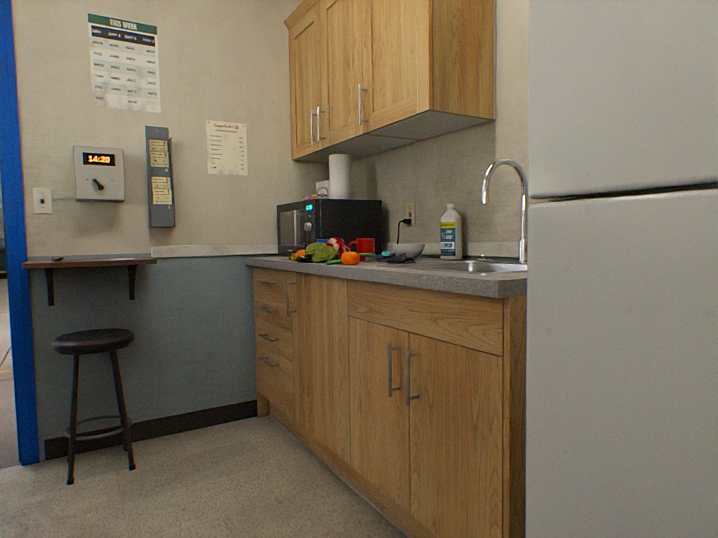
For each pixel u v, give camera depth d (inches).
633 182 31.26
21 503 74.30
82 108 88.94
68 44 87.35
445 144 84.44
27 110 84.76
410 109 71.29
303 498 74.42
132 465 84.30
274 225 108.86
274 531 66.14
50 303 87.81
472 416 48.99
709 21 27.17
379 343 63.38
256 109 105.46
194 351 101.31
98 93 90.05
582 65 33.92
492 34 72.95
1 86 82.37
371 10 79.19
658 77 29.63
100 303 92.00
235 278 104.95
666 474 30.36
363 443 68.25
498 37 73.09
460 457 50.85
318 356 79.61
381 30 77.26
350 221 94.59
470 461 49.57
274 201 108.58
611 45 32.06
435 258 86.66
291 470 83.40
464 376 49.72
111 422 93.98
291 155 109.74
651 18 29.82
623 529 32.97
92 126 89.89
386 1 75.71
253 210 106.23
